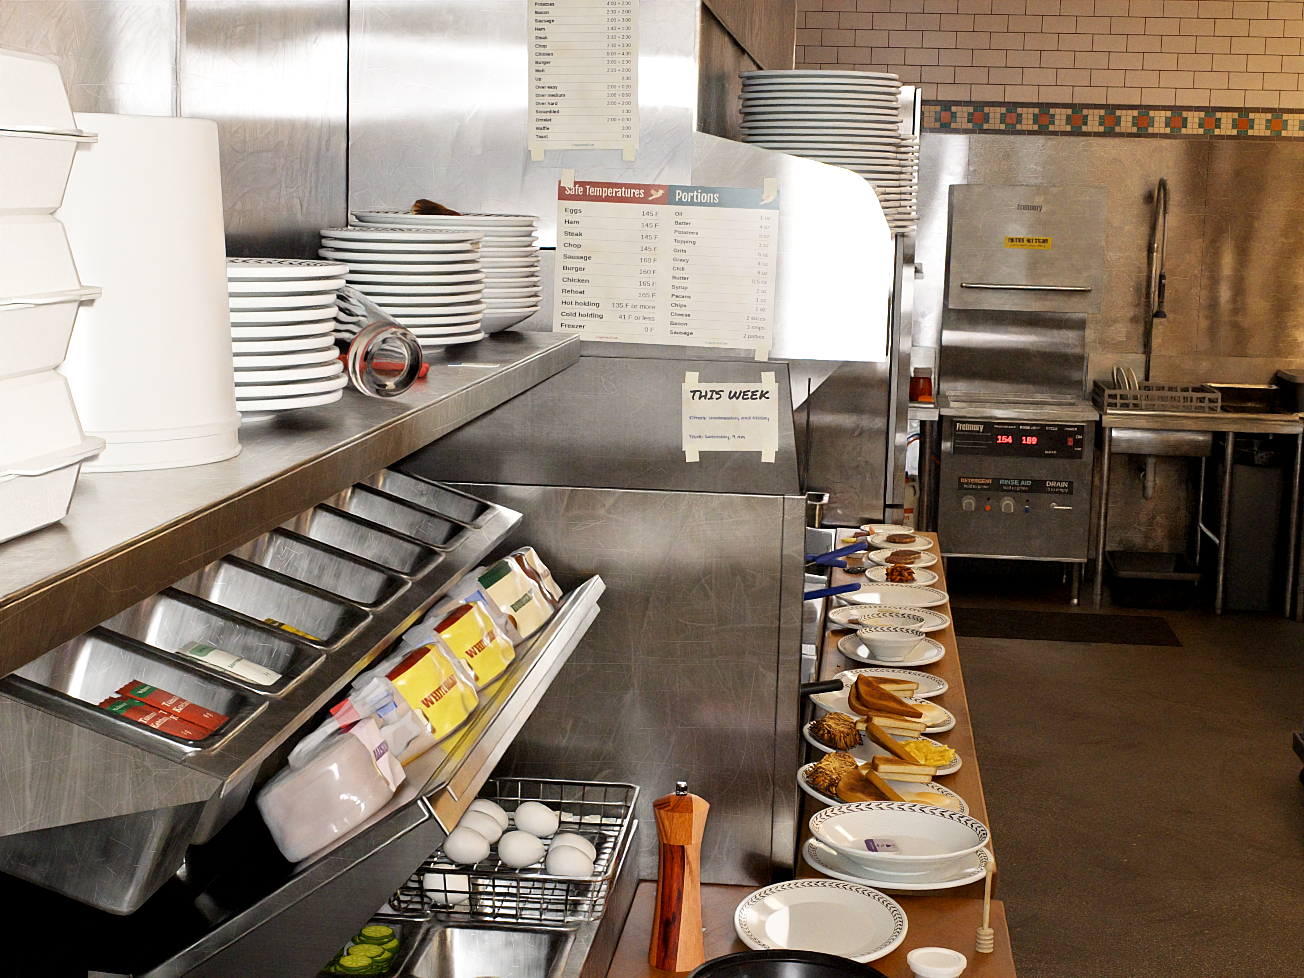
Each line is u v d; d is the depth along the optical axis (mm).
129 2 1842
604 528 2619
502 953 2243
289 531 2082
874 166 3183
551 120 2584
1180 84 9425
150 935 1882
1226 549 8948
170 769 1406
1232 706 7359
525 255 2418
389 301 2108
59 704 1425
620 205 2587
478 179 2606
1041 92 9497
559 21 2566
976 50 9503
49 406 1025
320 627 1898
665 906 2368
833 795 2947
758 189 2566
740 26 3295
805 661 3673
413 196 2618
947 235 9385
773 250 2574
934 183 9606
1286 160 9420
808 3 9556
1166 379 9565
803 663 3674
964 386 9626
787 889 2596
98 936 1860
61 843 1465
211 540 1146
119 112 1829
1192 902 5276
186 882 2027
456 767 1704
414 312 2107
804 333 2585
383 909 2437
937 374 9726
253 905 1696
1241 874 5508
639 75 2566
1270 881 5457
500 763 2677
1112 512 9726
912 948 2461
